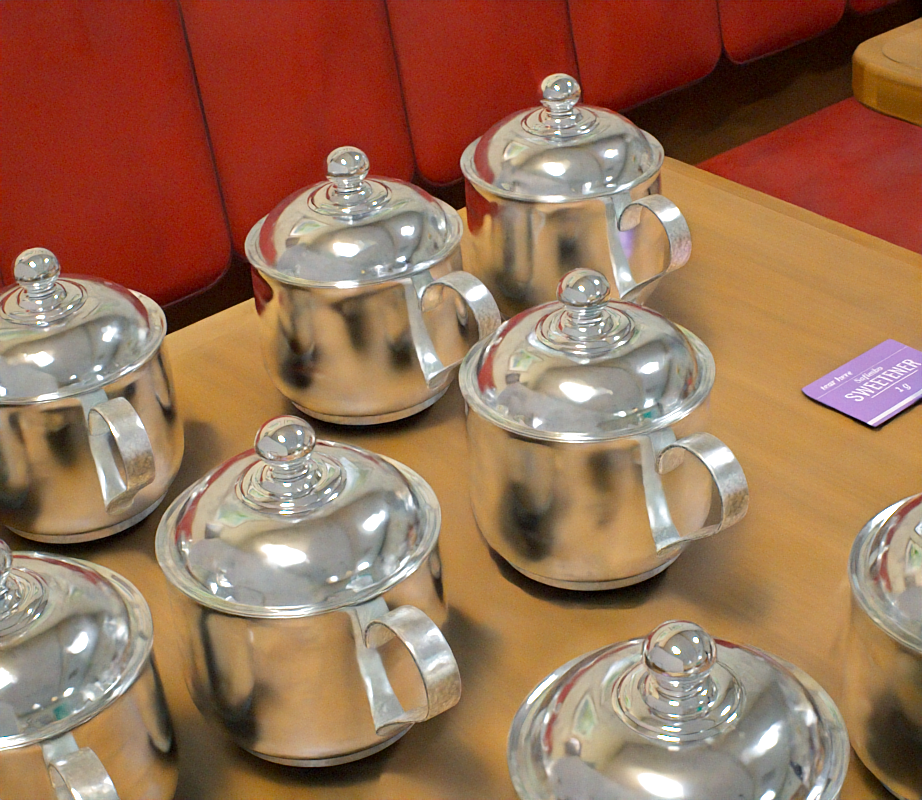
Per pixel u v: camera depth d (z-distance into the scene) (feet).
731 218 2.926
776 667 1.508
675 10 5.307
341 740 1.778
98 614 1.639
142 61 4.226
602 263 2.493
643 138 2.533
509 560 2.067
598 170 2.448
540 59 5.040
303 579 1.697
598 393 1.927
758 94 6.012
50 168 4.134
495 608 2.084
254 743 1.792
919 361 2.476
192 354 2.653
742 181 5.256
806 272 2.748
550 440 1.922
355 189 2.330
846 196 5.088
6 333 2.101
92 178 4.200
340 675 1.736
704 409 1.994
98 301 2.152
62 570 1.682
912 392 2.411
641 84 5.349
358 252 2.269
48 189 4.146
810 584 2.080
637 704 1.451
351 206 2.311
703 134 5.895
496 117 4.991
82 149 4.165
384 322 2.295
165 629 2.088
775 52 5.755
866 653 1.657
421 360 2.347
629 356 1.956
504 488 1.999
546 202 2.437
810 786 1.424
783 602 2.054
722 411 2.419
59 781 1.579
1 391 2.078
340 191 2.329
